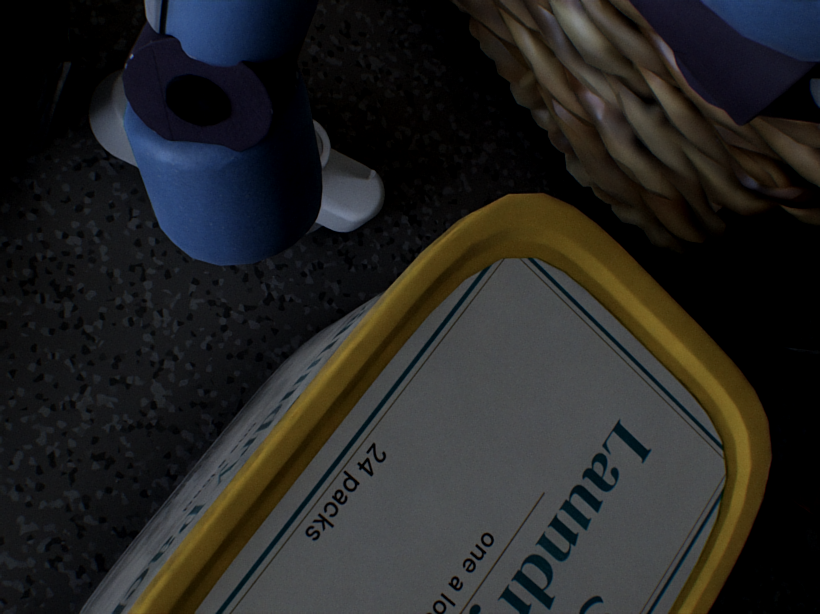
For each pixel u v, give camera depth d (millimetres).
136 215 358
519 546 259
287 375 328
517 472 262
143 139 124
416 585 248
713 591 275
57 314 343
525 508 261
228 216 128
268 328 368
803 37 62
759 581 425
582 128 398
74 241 349
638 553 271
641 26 347
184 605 228
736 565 422
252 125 118
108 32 364
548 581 260
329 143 350
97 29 363
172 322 356
